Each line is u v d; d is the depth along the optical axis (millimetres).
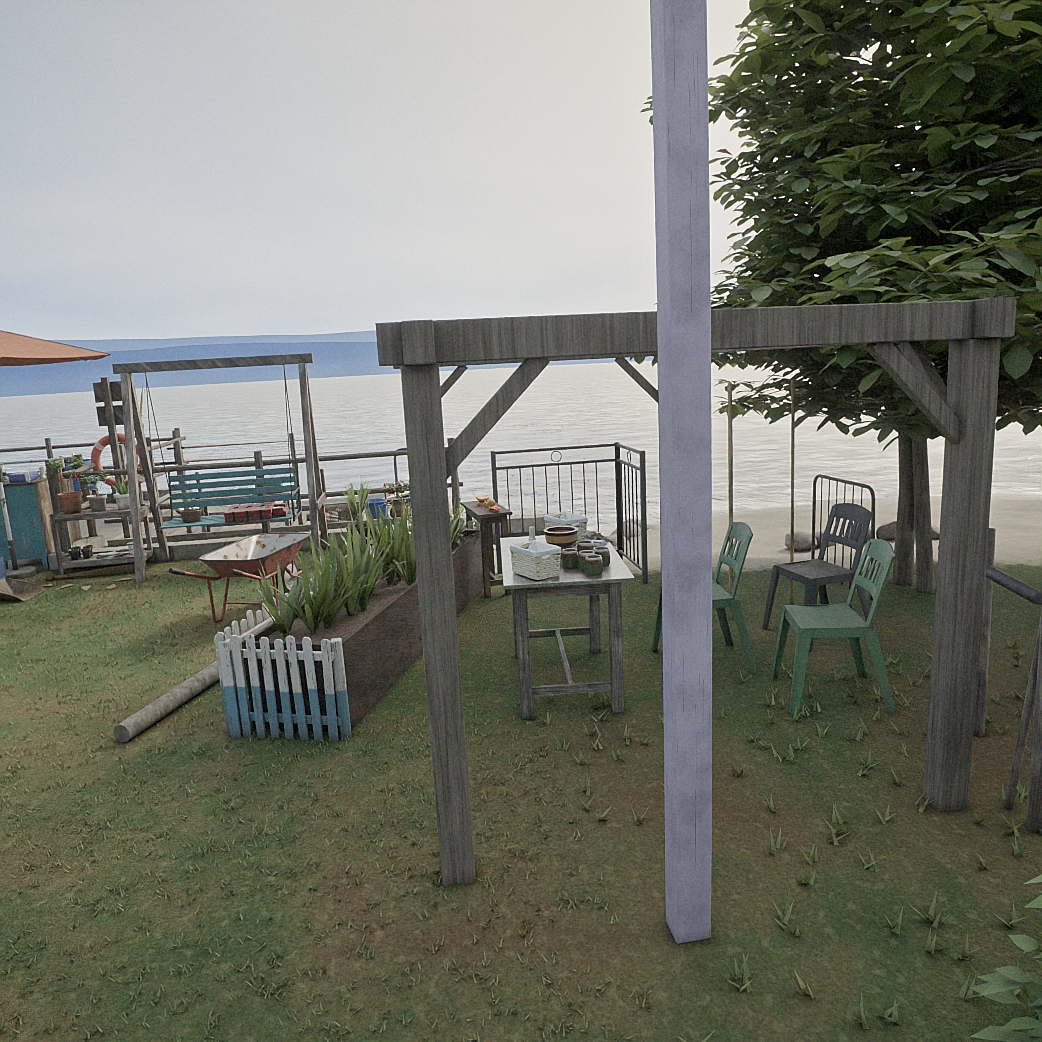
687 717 2185
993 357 2590
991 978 1883
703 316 1976
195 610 6048
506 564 4067
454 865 2645
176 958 2361
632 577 3702
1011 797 2877
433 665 2498
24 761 3683
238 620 5741
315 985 2235
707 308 1974
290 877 2737
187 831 3048
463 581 5767
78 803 3274
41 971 2320
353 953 2357
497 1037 2028
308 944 2403
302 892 2653
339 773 3452
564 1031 2027
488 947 2357
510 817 3048
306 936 2438
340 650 3692
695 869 2285
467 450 2417
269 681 3756
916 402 2646
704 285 1962
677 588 2106
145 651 5162
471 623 5414
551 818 3027
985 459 2657
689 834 2259
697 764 2218
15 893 2697
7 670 4919
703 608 2129
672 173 1898
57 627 5778
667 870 2367
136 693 4458
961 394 2635
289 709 3765
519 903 2549
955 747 2864
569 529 4215
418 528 2407
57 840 3016
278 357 7180
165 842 2979
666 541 2137
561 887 2618
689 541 2086
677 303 1960
